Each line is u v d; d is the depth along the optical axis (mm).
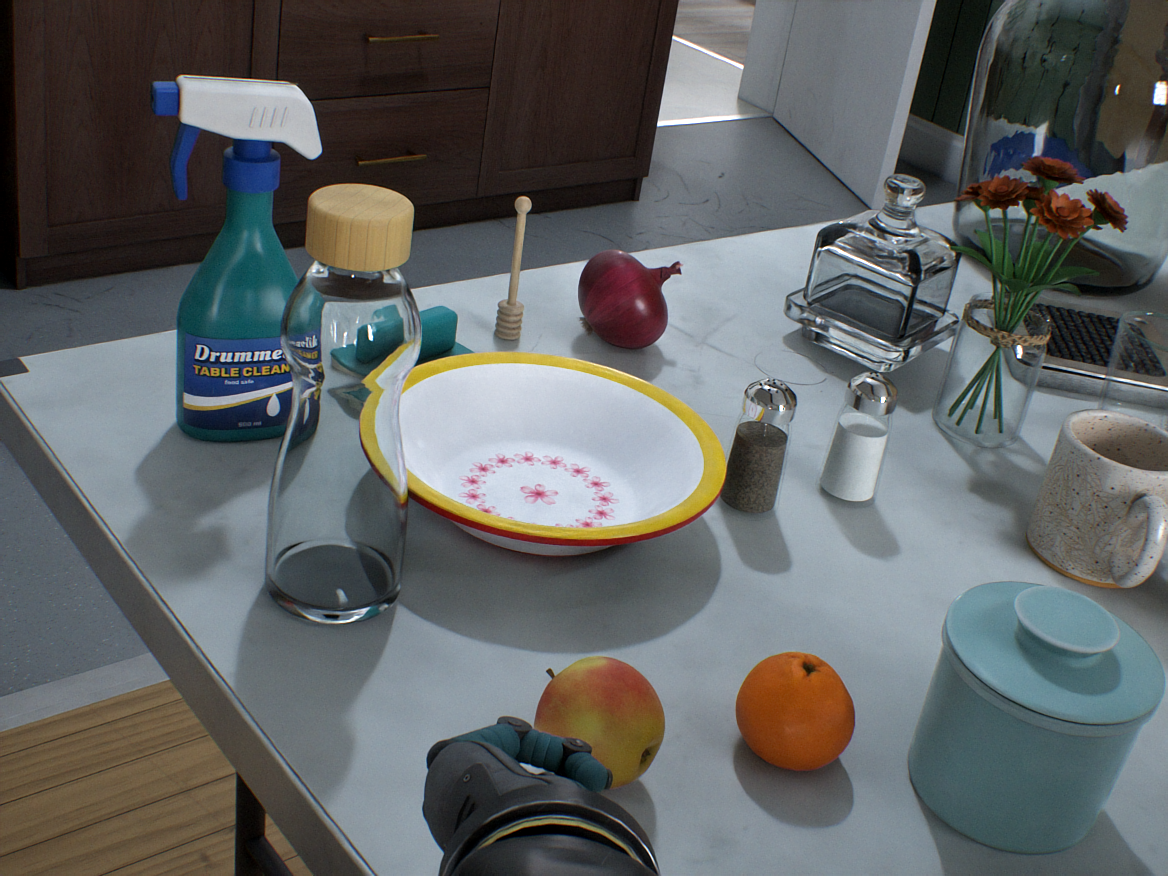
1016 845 659
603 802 403
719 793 672
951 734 661
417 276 2981
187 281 2793
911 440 1026
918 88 4222
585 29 3215
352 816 622
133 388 921
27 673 1736
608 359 1066
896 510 934
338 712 681
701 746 700
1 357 2416
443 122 3078
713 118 4368
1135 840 683
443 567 800
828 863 641
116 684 1742
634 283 1041
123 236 2718
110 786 1595
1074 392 1147
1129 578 851
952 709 658
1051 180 958
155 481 830
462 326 1077
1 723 1649
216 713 696
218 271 830
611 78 3334
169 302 2700
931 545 901
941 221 1479
